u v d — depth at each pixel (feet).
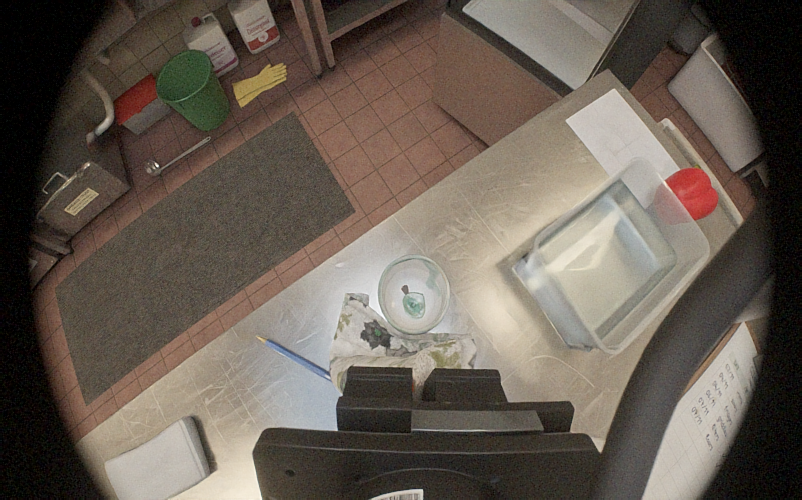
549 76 3.274
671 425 1.276
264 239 4.625
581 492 0.293
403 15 5.676
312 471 0.293
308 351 1.400
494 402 0.342
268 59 5.474
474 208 1.554
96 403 4.062
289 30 5.638
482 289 1.457
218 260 4.563
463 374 0.398
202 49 4.821
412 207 1.560
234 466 1.282
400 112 5.142
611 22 3.588
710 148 4.965
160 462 1.246
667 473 1.224
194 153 5.029
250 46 5.342
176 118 5.215
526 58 3.320
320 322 1.431
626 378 1.348
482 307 1.437
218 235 4.658
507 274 1.473
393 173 4.877
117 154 4.865
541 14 3.602
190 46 4.681
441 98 4.770
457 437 0.299
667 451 1.248
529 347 1.392
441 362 0.678
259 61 5.469
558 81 3.237
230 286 4.464
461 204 1.560
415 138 5.020
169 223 4.712
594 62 3.420
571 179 1.587
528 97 3.590
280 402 1.349
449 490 0.268
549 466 0.285
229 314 4.383
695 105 4.916
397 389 0.381
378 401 0.345
